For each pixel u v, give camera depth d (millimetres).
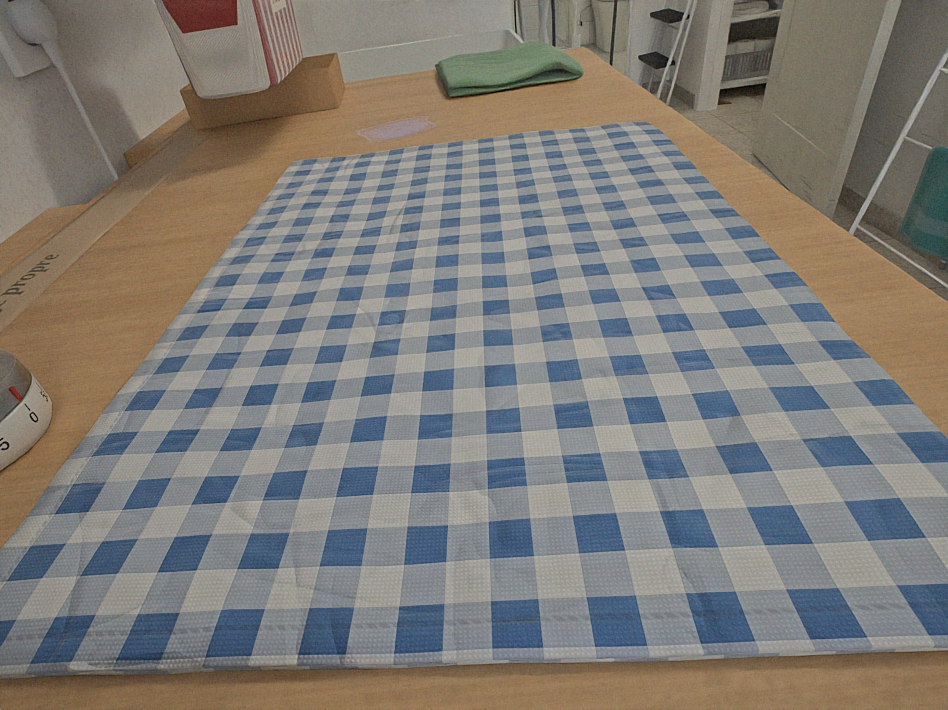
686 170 427
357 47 1964
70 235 491
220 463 238
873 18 1793
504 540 191
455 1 1893
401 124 646
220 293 359
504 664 164
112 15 724
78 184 618
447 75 734
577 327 283
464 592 178
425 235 394
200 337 319
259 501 218
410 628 171
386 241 395
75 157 619
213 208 503
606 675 158
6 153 523
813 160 2205
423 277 346
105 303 380
